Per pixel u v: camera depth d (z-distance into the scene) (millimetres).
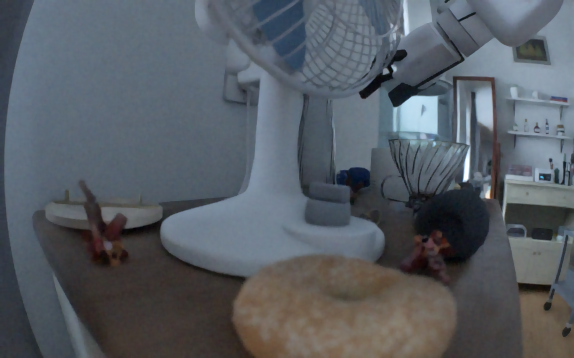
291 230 194
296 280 110
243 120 560
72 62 299
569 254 1442
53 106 288
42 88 270
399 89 517
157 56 405
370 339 77
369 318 83
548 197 1599
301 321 85
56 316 286
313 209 207
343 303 91
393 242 267
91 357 194
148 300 130
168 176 443
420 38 382
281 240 188
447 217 208
